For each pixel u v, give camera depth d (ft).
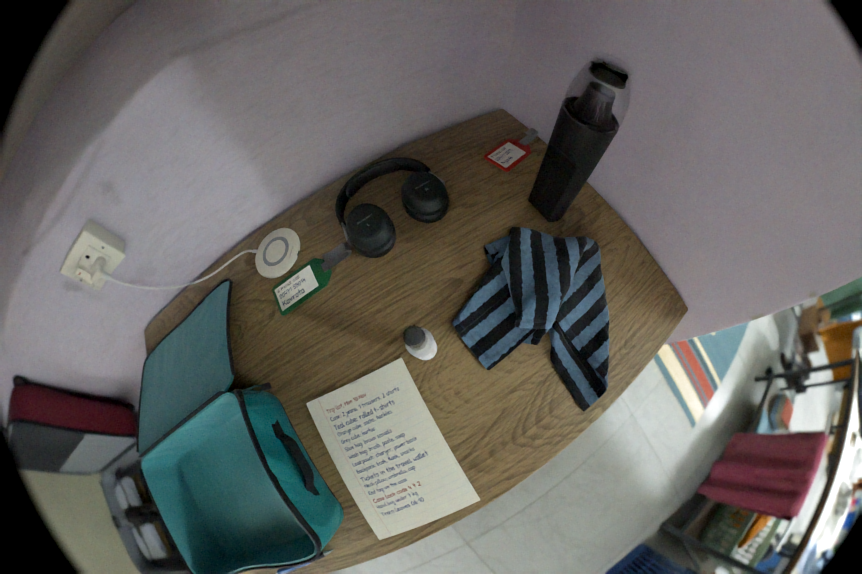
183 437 0.713
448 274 1.176
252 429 0.689
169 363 0.867
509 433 0.936
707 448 2.580
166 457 0.698
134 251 0.760
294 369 1.021
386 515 0.804
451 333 1.084
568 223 1.275
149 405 0.726
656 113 0.787
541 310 1.025
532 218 1.282
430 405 0.981
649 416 2.913
